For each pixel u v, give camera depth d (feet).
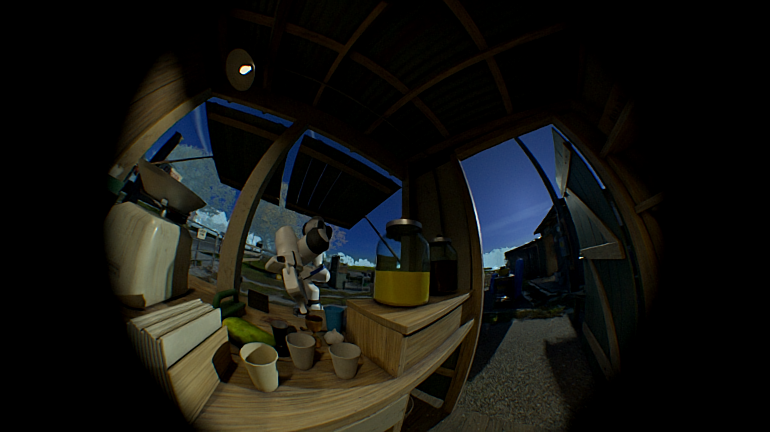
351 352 0.569
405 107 2.644
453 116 2.560
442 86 1.786
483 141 2.235
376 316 0.784
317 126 2.311
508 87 0.970
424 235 3.257
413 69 1.493
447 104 2.267
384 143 4.165
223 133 1.049
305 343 0.527
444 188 3.170
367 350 0.702
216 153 1.315
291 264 1.000
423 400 0.921
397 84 1.929
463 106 2.145
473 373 1.428
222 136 1.089
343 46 0.854
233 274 0.763
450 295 1.481
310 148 2.635
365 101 2.560
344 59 1.161
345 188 4.145
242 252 1.045
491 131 2.232
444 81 1.610
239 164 2.162
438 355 0.661
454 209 2.795
